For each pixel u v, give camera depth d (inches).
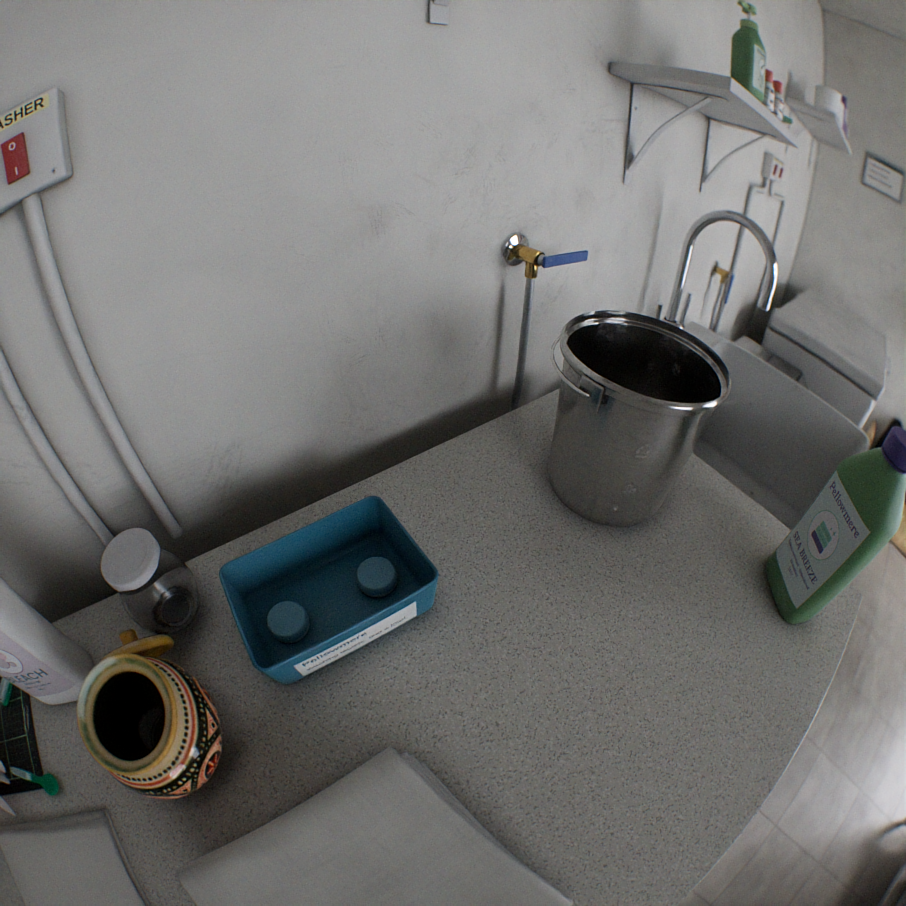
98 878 4.64
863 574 48.23
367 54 11.72
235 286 14.74
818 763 27.59
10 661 7.63
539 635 14.65
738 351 36.62
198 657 13.27
